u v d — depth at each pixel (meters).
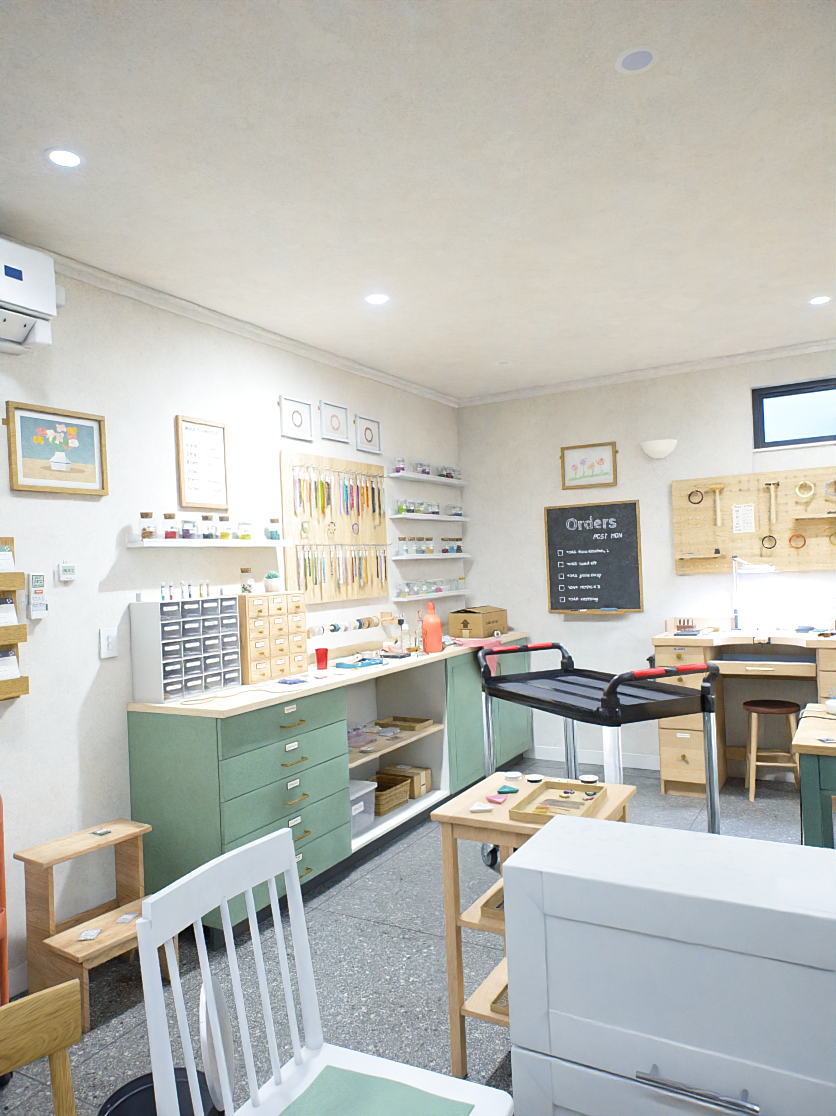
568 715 2.902
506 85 1.990
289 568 4.004
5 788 2.695
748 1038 1.440
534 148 2.296
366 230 2.798
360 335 4.053
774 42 1.878
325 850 3.405
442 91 2.003
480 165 2.379
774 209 2.785
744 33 1.840
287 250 2.943
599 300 3.669
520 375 5.078
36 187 2.408
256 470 3.854
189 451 3.466
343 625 4.252
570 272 3.294
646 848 1.715
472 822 2.092
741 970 1.442
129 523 3.181
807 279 3.522
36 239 2.771
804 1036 1.395
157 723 3.049
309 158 2.297
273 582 3.733
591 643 5.317
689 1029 1.489
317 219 2.695
